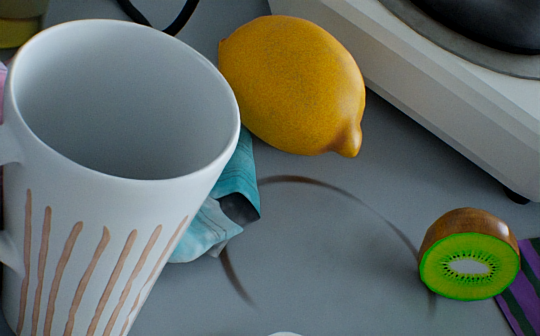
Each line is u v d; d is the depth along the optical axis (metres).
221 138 0.330
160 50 0.345
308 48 0.484
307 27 0.496
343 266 0.478
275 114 0.483
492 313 0.490
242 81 0.490
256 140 0.525
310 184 0.514
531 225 0.557
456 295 0.483
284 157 0.523
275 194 0.499
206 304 0.429
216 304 0.431
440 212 0.536
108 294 0.340
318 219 0.496
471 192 0.560
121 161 0.380
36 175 0.291
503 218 0.552
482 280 0.472
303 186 0.511
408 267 0.494
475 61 0.543
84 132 0.369
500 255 0.458
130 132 0.370
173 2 0.595
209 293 0.435
